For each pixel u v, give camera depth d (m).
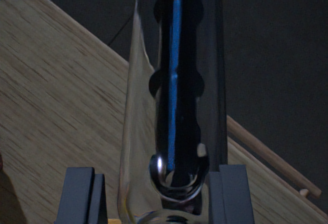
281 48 1.326
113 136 0.351
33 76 0.345
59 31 0.351
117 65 0.356
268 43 1.321
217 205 0.144
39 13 0.350
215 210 0.142
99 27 1.243
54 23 0.351
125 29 1.255
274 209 0.368
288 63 1.326
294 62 1.329
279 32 1.329
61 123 0.346
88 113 0.350
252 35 1.315
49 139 0.343
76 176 0.151
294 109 1.317
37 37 0.348
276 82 1.315
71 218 0.139
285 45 1.329
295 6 1.345
